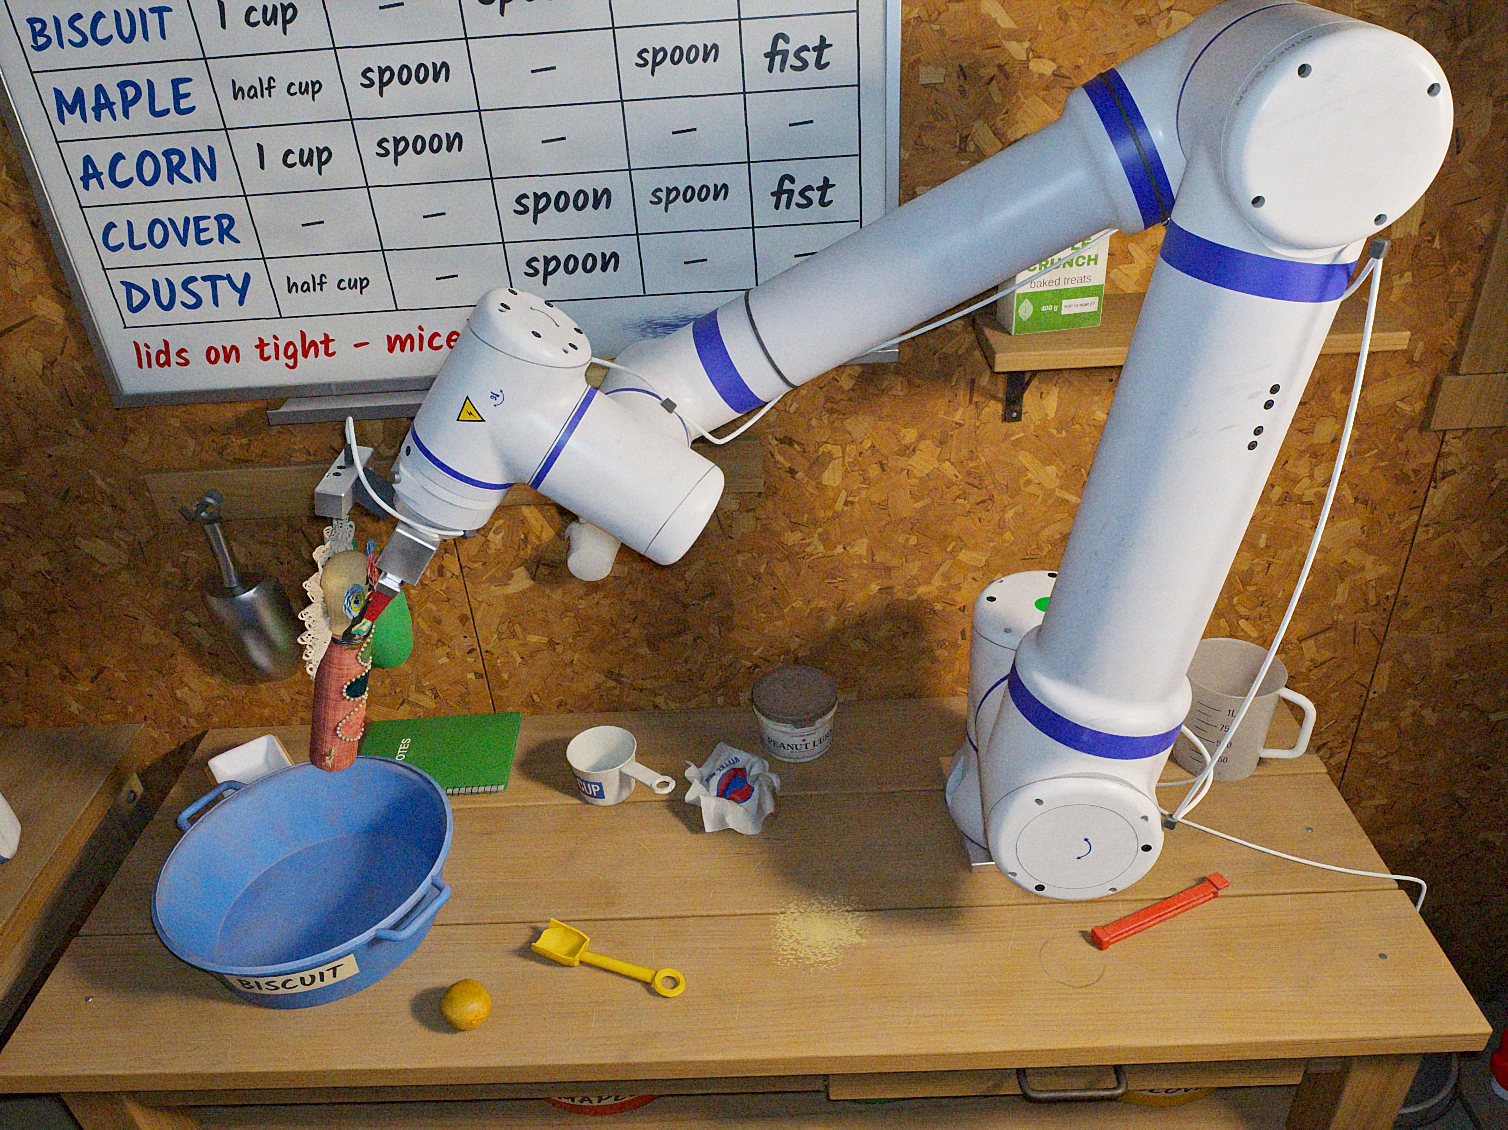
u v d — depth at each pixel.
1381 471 1.344
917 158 1.158
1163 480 0.834
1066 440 1.327
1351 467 1.342
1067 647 0.947
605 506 0.911
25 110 1.128
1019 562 1.419
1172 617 0.892
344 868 1.320
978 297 1.236
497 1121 1.368
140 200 1.176
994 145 1.150
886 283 0.932
